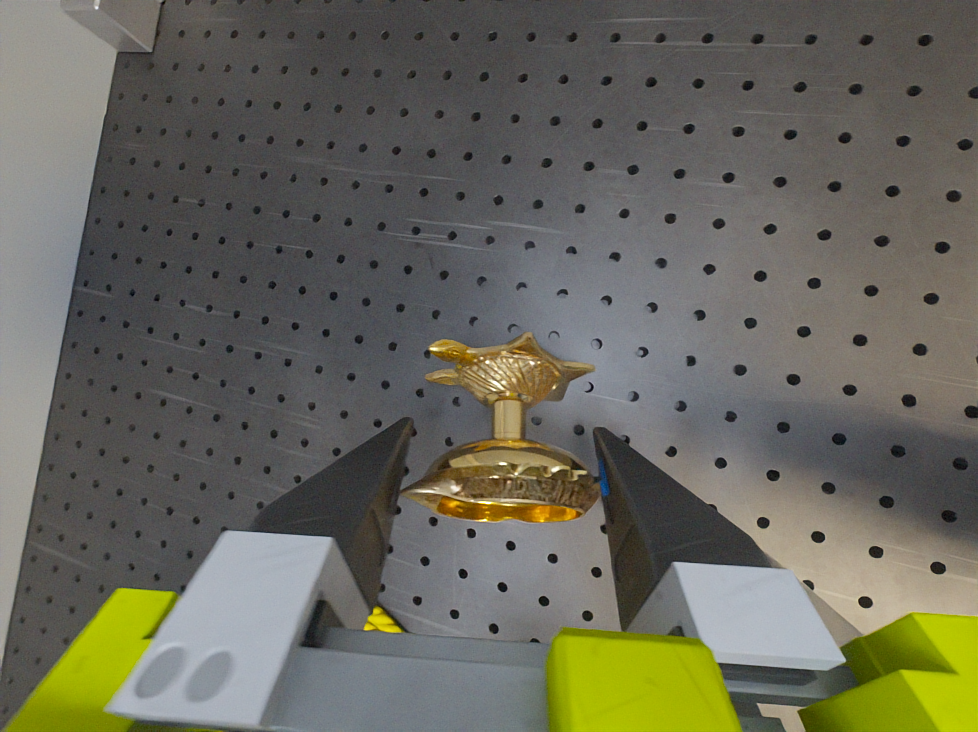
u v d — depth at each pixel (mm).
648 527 86
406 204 232
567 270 209
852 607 176
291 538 72
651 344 199
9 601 290
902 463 174
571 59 213
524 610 209
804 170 186
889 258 177
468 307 221
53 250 275
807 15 188
